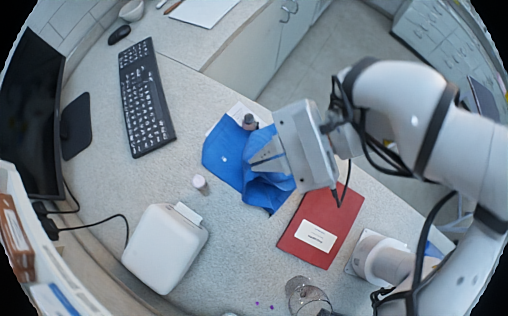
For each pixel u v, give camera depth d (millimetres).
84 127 515
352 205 482
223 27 594
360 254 432
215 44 580
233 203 495
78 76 567
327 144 246
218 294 450
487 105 774
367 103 199
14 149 214
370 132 241
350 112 212
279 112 314
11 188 110
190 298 445
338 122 222
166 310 396
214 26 595
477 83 805
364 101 201
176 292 447
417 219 486
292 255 472
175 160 512
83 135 510
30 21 171
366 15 1754
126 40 592
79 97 536
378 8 1740
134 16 575
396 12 1609
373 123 232
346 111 240
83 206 481
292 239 467
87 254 386
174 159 512
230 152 515
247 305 445
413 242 473
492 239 67
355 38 1664
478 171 90
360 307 438
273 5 696
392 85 158
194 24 593
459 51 1067
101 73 565
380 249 399
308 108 237
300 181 313
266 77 1305
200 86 551
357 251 452
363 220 488
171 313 396
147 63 544
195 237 364
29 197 246
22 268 67
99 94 549
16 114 224
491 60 761
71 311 84
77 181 494
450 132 122
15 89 207
